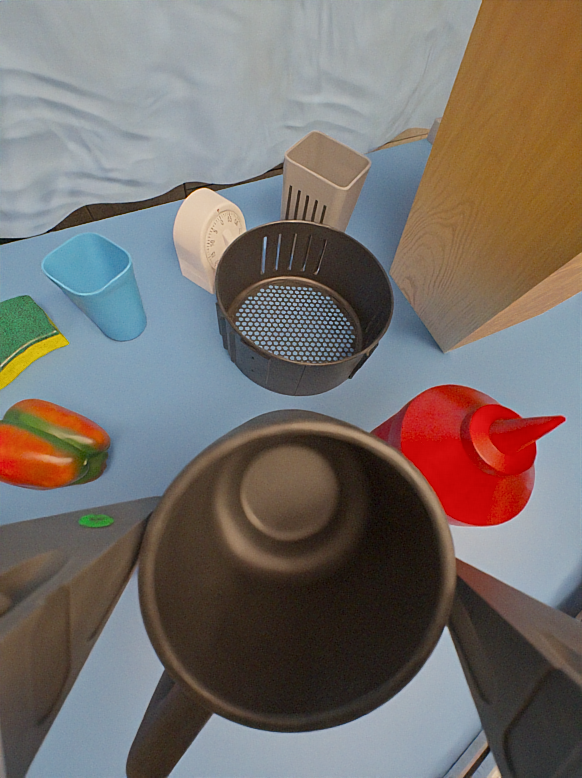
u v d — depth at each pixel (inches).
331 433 3.13
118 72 13.06
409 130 34.34
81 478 10.70
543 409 16.35
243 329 15.50
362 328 16.34
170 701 3.45
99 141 14.79
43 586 2.05
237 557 5.30
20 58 11.81
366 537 5.26
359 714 3.23
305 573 5.40
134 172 16.50
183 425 13.27
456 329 15.20
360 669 3.59
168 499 3.05
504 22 8.62
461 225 12.54
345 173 15.33
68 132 14.22
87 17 11.45
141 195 17.66
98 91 13.26
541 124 8.78
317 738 10.04
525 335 18.21
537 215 9.82
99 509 3.34
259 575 5.27
